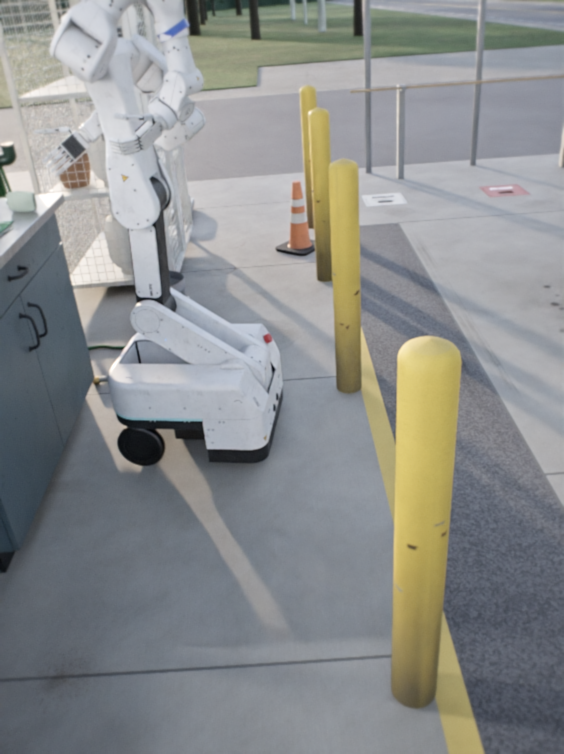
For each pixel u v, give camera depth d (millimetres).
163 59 2264
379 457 2524
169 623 1921
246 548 2161
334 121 8922
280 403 2790
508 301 3640
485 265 4114
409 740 1570
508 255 4233
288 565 2084
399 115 5784
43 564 2161
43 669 1813
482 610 1880
